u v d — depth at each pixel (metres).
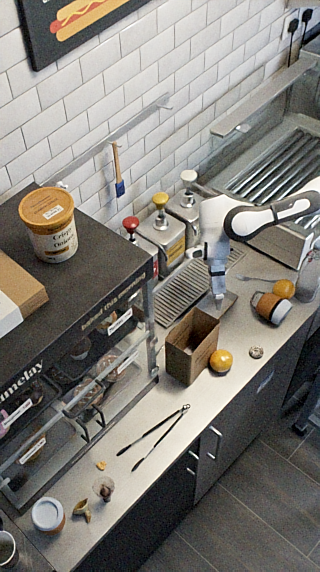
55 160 1.568
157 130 1.832
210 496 2.469
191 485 2.060
